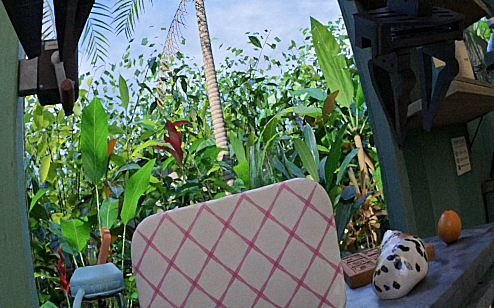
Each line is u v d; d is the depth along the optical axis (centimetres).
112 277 39.0
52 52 54.9
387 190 81.2
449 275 35.0
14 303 43.6
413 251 36.6
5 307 42.5
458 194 101.1
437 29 30.2
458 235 49.0
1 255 44.2
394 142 78.8
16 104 51.0
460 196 101.7
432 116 33.1
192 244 37.8
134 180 295.1
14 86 50.6
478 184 112.9
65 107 49.7
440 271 38.3
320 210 38.2
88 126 272.5
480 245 40.1
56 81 54.5
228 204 38.9
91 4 15.0
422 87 33.9
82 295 36.1
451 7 93.6
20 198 49.9
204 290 36.8
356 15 28.1
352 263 59.1
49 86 53.6
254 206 38.6
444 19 26.7
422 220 86.3
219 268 37.1
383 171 82.0
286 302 36.6
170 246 37.9
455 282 32.1
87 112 265.2
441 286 32.8
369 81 83.1
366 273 48.2
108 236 41.3
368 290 44.3
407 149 88.7
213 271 37.1
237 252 37.4
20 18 13.8
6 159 47.8
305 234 37.5
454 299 34.0
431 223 88.5
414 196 86.2
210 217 38.6
